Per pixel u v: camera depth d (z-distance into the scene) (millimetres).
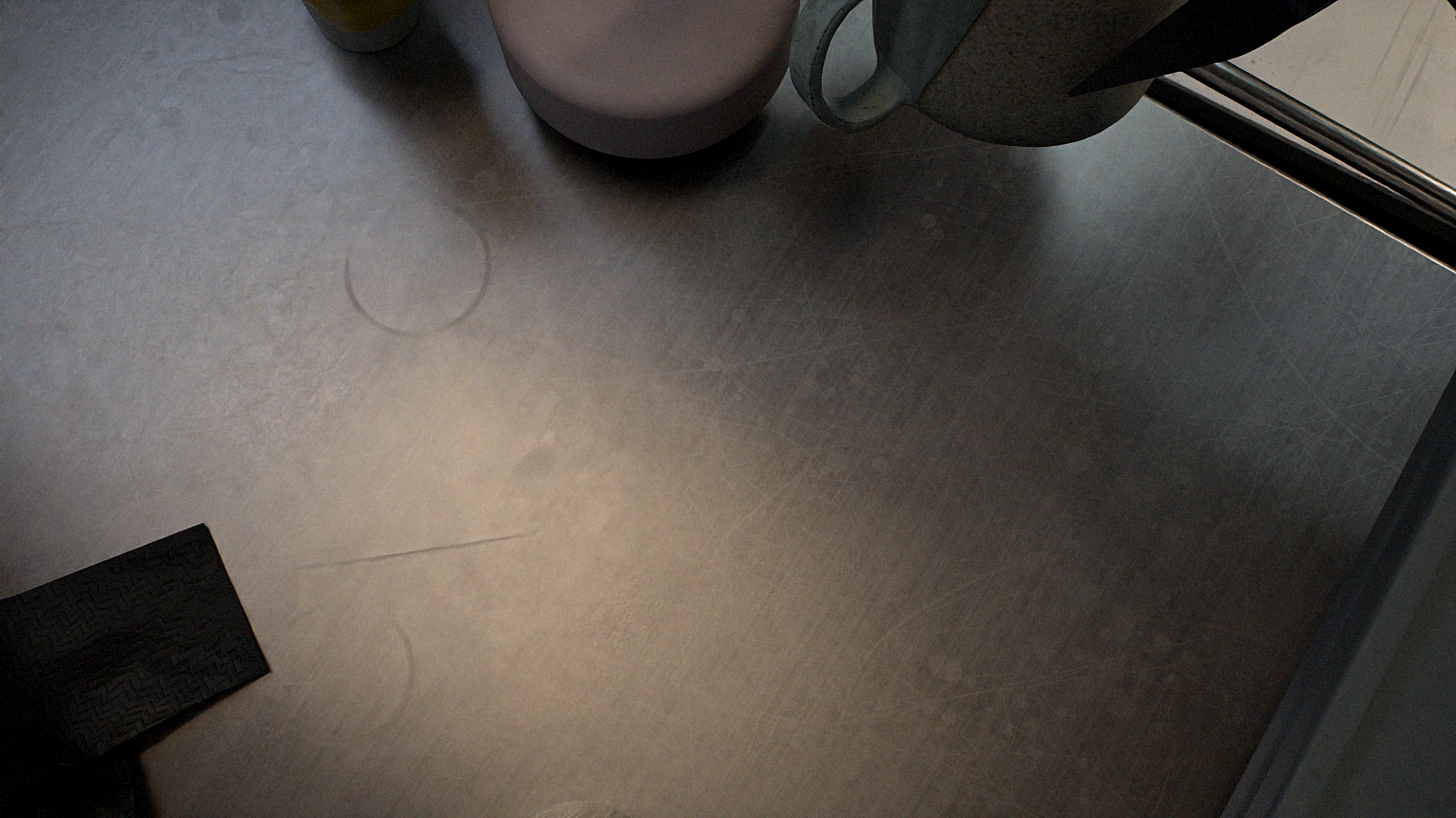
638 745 435
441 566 447
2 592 443
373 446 455
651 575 447
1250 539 451
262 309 465
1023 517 452
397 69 485
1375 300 470
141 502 450
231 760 432
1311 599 447
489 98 483
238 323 464
